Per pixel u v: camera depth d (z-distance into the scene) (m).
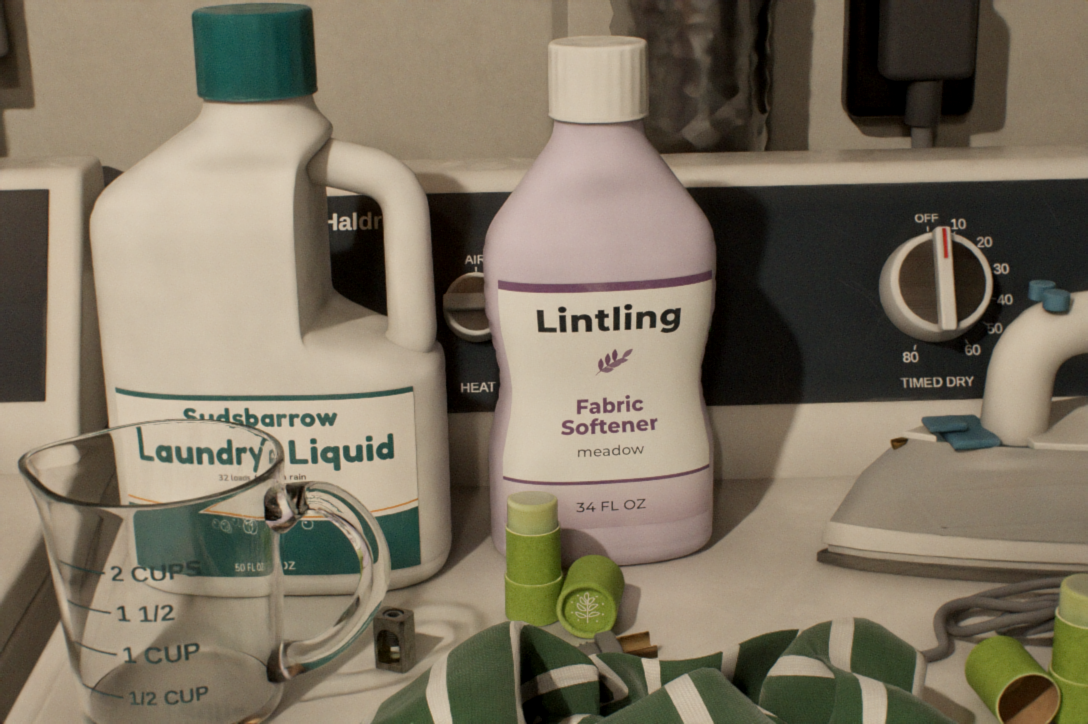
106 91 1.161
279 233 0.778
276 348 0.795
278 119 0.784
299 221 0.786
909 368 0.983
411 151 1.180
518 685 0.622
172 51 1.154
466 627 0.803
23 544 0.906
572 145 0.808
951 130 1.188
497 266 0.822
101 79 1.159
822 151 1.044
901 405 0.981
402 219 0.810
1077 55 1.174
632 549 0.860
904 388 0.981
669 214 0.818
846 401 0.979
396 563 0.834
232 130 0.781
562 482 0.845
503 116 1.175
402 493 0.824
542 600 0.798
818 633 0.651
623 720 0.580
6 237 1.021
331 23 1.152
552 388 0.834
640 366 0.833
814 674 0.648
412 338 0.828
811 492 0.957
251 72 0.775
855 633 0.654
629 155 0.808
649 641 0.766
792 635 0.686
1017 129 1.189
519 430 0.844
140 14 1.146
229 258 0.782
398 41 1.157
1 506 0.958
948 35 1.088
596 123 0.803
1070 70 1.177
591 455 0.841
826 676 0.645
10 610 0.859
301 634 0.799
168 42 1.152
